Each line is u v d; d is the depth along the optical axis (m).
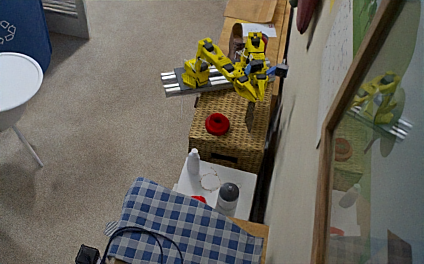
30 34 2.447
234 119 1.784
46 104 2.575
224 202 1.447
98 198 2.188
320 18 1.291
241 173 1.713
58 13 2.871
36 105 2.568
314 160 0.912
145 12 3.163
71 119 2.508
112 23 3.072
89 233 2.069
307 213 0.868
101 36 2.980
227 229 1.231
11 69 2.044
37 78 2.012
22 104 1.990
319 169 0.708
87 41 2.943
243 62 1.783
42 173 2.272
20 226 2.081
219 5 3.242
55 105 2.572
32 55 2.540
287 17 2.437
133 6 3.204
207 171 1.715
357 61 0.604
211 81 1.869
